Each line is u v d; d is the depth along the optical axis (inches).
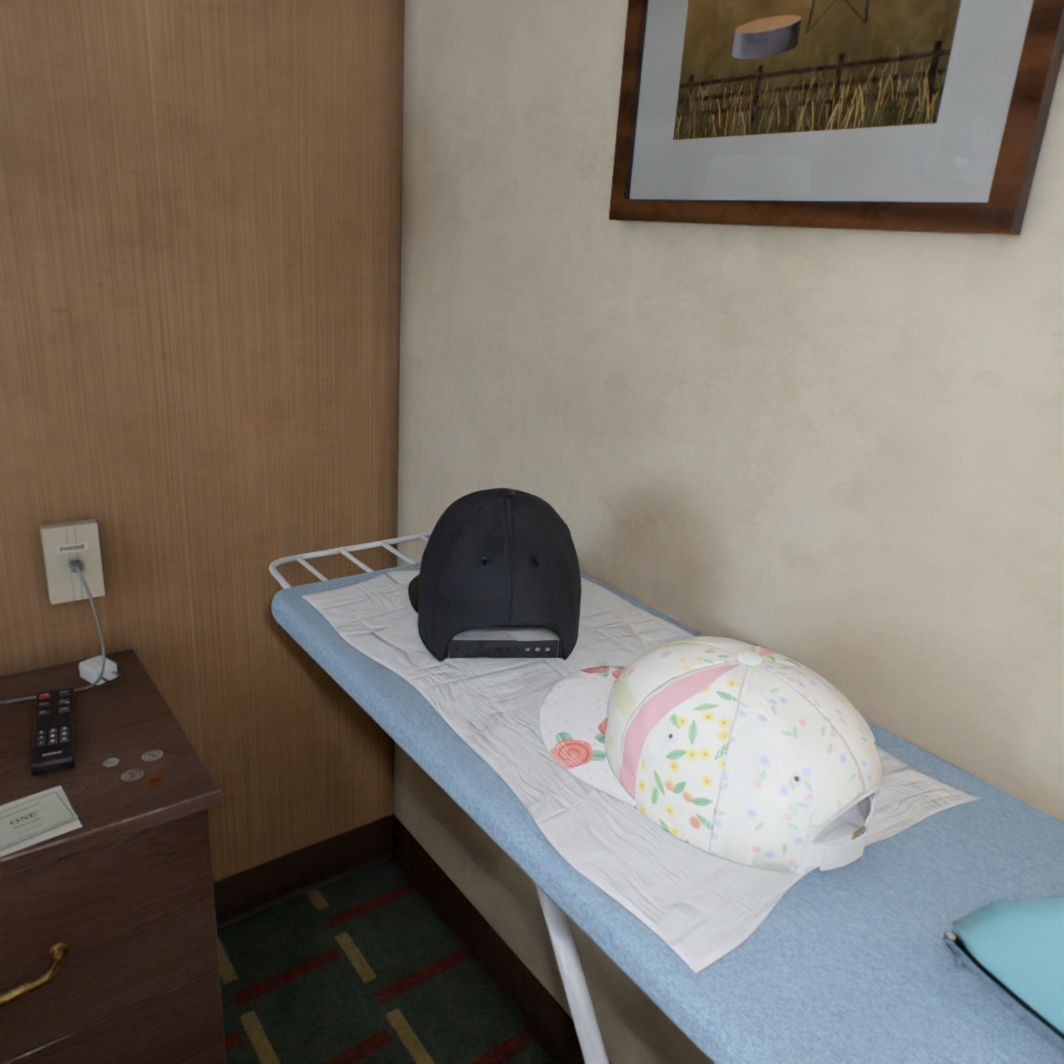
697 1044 18.00
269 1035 53.80
